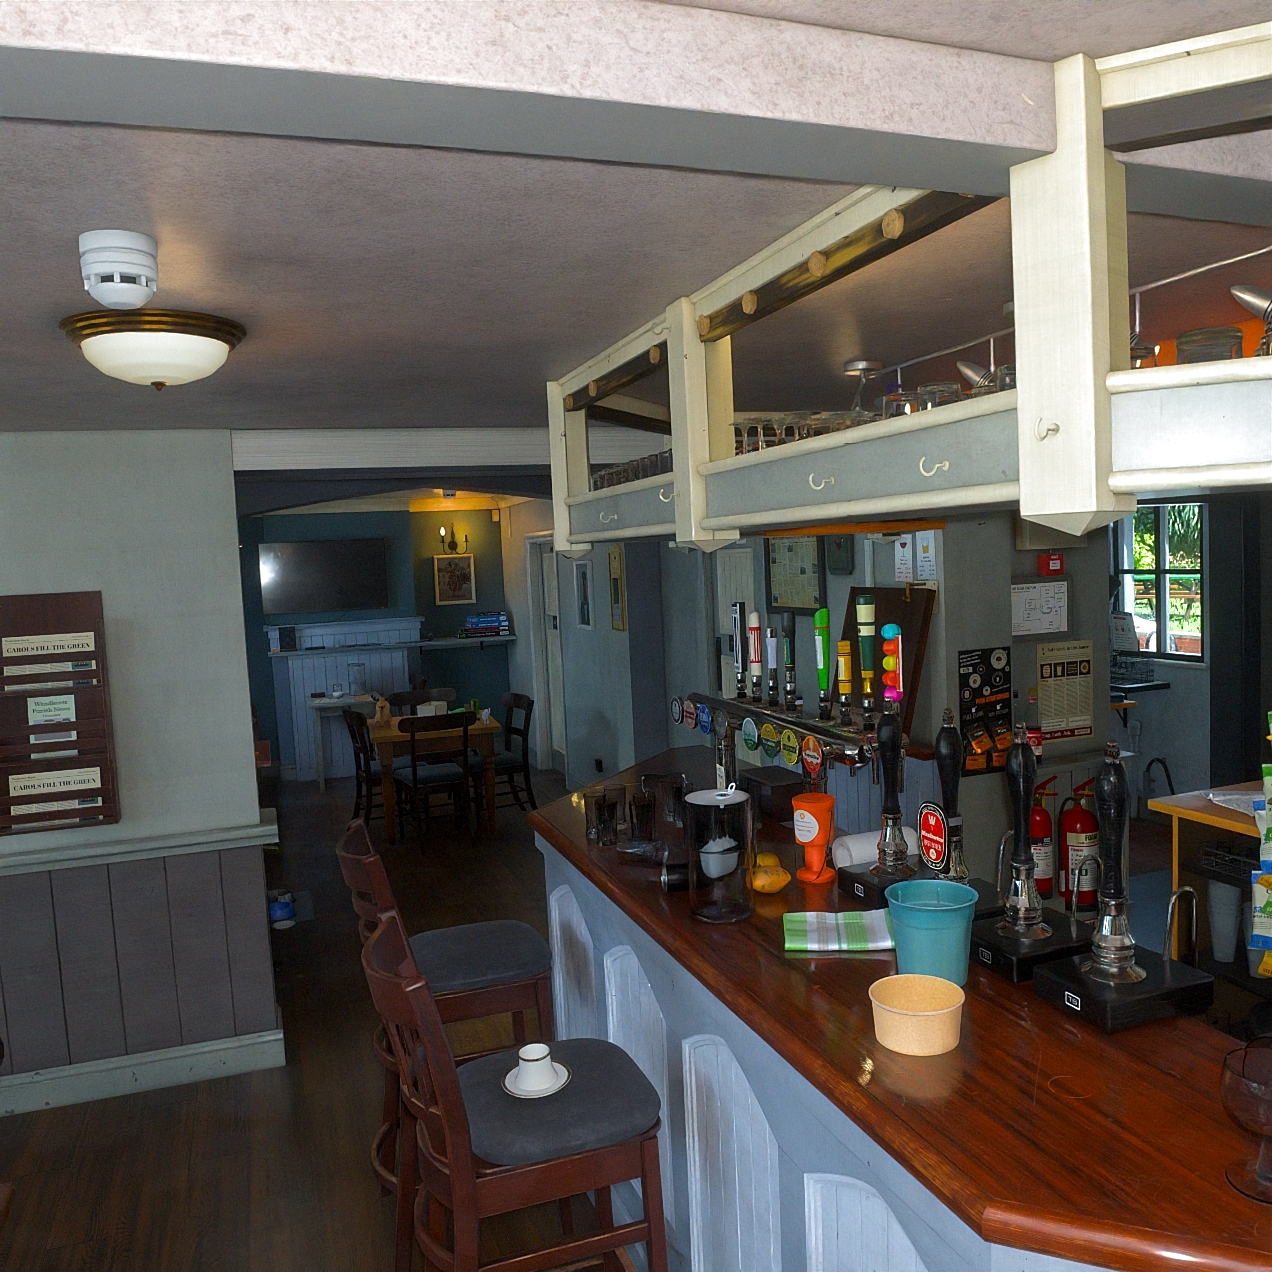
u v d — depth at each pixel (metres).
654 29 0.988
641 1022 2.570
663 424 3.766
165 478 3.710
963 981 1.842
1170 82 1.122
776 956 2.028
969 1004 1.769
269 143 1.277
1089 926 1.947
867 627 2.587
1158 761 6.584
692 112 1.016
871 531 3.874
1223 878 2.881
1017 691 4.217
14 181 1.341
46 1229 2.959
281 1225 2.956
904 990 1.728
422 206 1.539
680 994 2.247
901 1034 1.605
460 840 7.103
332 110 0.968
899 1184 1.419
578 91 0.967
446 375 2.940
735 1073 2.040
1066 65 1.139
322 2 0.885
